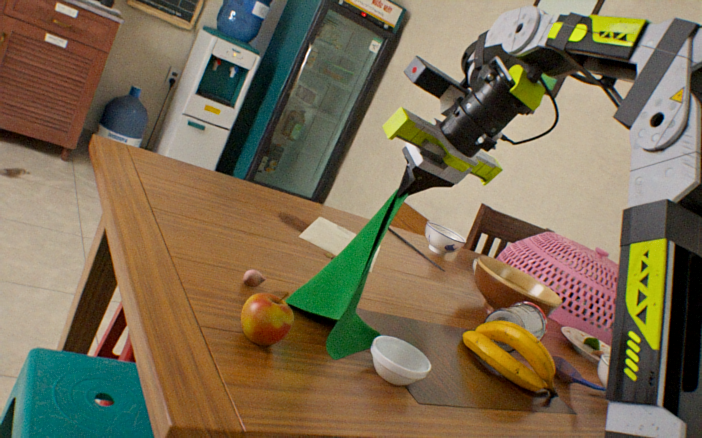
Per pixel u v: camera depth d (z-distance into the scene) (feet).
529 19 1.945
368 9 11.245
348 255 2.494
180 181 3.671
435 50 10.865
